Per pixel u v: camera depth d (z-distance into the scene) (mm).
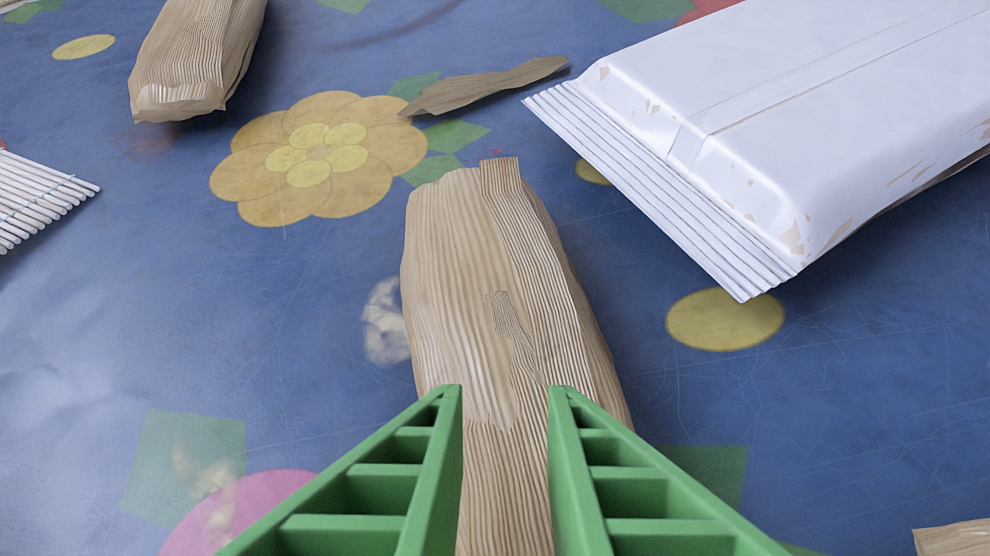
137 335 234
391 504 93
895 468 172
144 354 228
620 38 318
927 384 186
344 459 96
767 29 257
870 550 161
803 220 198
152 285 249
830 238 201
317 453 195
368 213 260
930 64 232
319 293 236
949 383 186
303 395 209
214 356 223
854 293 209
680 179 230
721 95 234
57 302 249
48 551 186
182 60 301
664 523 78
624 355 204
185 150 302
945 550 142
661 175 232
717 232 212
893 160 207
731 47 252
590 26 328
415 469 93
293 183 277
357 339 221
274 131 303
